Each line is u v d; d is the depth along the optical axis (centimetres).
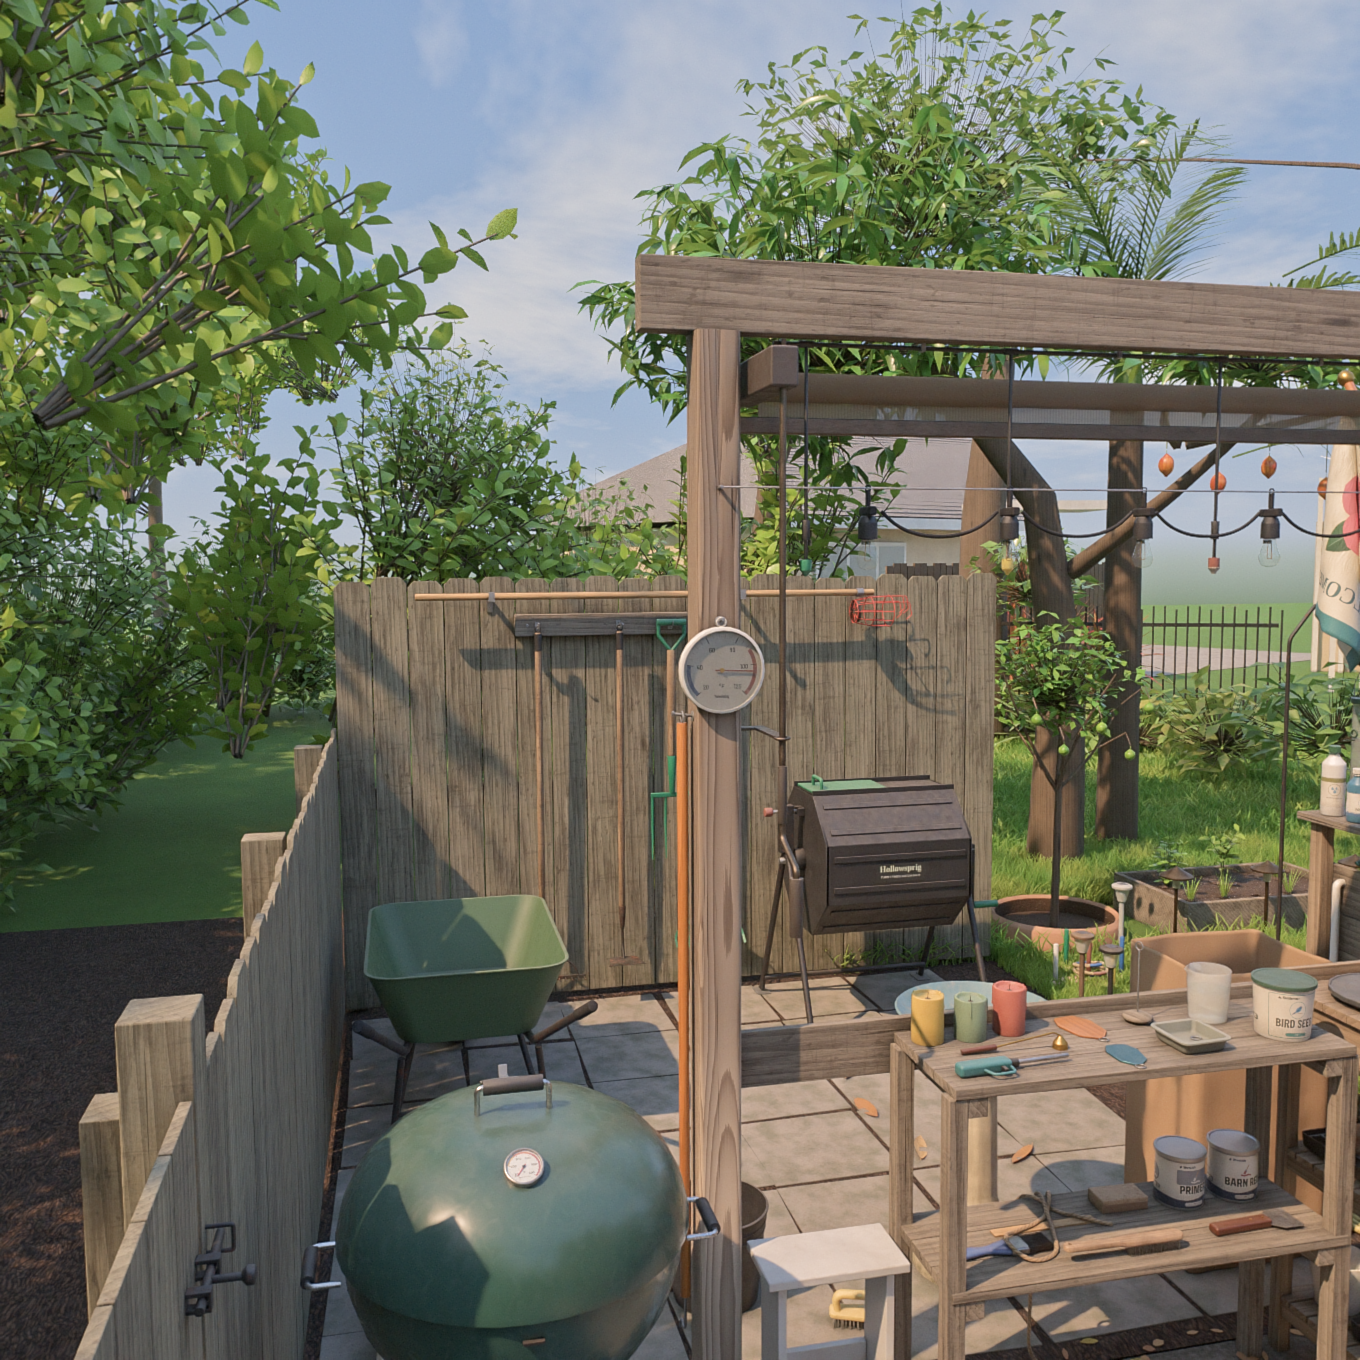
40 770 719.6
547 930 425.6
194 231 606.9
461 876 508.3
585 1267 180.6
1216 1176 271.0
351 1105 419.1
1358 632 338.9
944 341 247.3
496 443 707.0
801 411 252.7
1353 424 282.7
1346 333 266.5
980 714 555.3
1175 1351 286.6
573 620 505.7
